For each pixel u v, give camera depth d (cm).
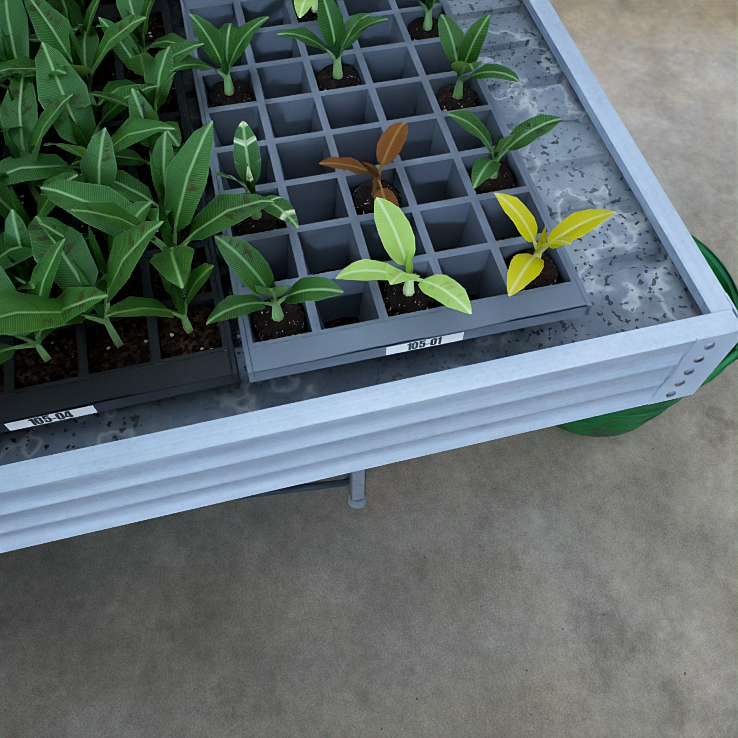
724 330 68.0
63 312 54.9
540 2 92.5
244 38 74.2
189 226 69.3
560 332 70.6
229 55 76.0
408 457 74.6
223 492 71.1
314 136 75.0
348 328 63.3
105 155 64.1
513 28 93.8
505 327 64.6
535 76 89.2
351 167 67.4
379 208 63.4
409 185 71.8
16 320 51.4
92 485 62.6
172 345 62.6
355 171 67.3
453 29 76.3
